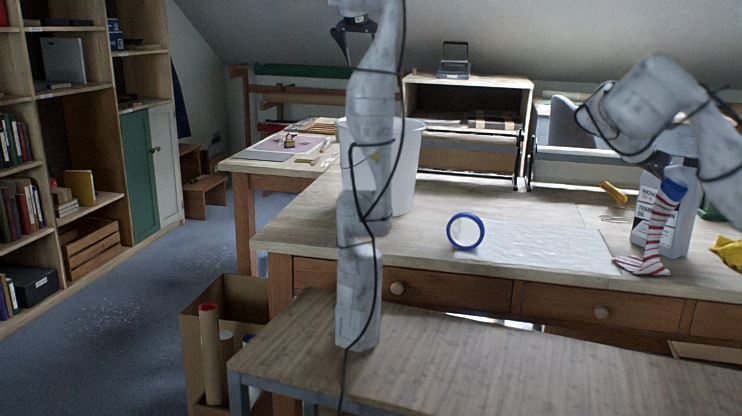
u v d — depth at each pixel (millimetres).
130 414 2076
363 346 1135
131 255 3412
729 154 769
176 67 4300
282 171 2138
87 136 3189
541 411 974
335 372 1064
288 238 1460
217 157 4553
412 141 1582
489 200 1825
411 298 1453
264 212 4266
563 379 1064
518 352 1148
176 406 2126
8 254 2832
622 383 1058
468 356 1128
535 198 1862
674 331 1342
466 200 1818
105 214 3334
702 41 3799
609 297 1347
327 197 1805
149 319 2725
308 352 1125
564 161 1898
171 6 4157
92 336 2567
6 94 2537
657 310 1334
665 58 757
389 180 1002
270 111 5139
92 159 3231
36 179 2653
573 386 1045
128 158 3248
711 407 998
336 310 1127
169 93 3646
